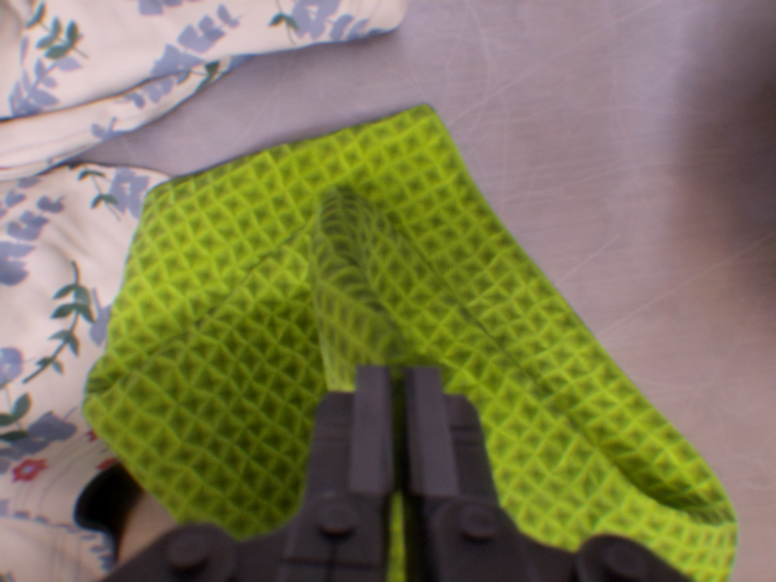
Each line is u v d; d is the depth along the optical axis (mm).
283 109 230
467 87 228
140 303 206
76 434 207
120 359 206
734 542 197
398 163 211
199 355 193
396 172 212
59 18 205
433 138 210
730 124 222
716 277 215
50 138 206
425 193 216
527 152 224
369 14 217
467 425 114
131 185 226
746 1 229
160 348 195
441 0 234
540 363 210
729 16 228
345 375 150
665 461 204
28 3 223
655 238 217
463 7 233
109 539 207
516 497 196
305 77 232
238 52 210
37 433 209
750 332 211
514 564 81
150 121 222
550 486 193
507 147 224
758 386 209
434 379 119
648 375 211
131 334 206
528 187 222
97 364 207
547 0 232
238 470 192
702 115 223
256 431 196
